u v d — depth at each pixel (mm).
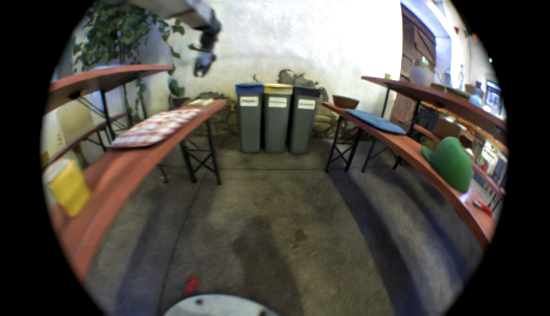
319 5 847
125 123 1209
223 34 972
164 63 1008
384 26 881
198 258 420
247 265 435
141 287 201
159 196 665
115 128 1023
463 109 204
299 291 344
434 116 1085
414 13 833
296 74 1240
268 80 1256
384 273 336
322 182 918
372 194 801
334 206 730
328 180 938
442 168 195
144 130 285
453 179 154
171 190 731
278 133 1121
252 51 1096
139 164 195
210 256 442
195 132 1454
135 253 318
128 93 1053
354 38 1025
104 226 81
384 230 542
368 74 1230
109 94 809
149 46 850
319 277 390
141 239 394
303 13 907
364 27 938
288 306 291
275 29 995
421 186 823
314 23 964
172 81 923
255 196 783
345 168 1048
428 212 559
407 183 880
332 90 1332
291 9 882
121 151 227
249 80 1241
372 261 407
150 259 333
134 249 332
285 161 1130
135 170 178
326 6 848
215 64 1120
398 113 2012
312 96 985
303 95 977
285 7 869
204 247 472
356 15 868
